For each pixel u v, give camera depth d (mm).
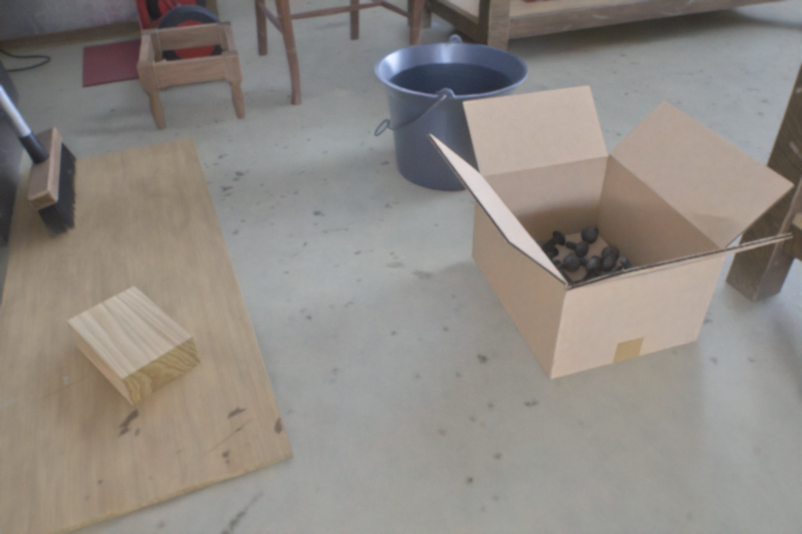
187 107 1708
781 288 1060
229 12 2430
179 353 898
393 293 1078
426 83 1449
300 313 1039
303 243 1197
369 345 979
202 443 822
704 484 778
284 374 932
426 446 829
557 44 2100
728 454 812
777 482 778
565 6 1901
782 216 954
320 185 1368
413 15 1750
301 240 1205
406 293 1078
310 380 922
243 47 2097
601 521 741
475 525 739
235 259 1158
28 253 1160
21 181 1376
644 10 1970
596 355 921
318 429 852
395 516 749
